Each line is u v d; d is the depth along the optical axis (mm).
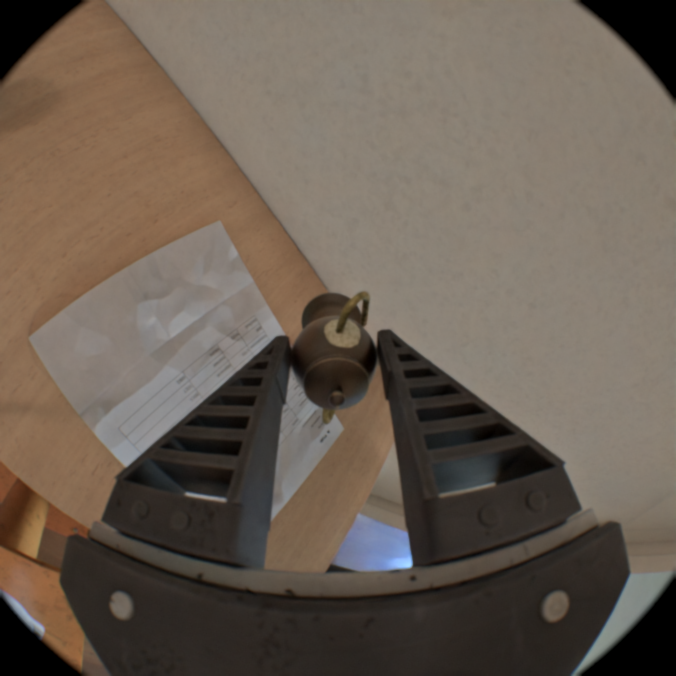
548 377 202
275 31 97
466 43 69
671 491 151
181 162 166
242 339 205
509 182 119
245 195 210
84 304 121
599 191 86
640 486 199
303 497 235
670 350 98
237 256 204
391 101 117
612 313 126
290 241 244
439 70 90
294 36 98
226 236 197
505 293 175
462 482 58
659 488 170
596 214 96
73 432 110
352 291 262
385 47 90
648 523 236
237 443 59
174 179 163
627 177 68
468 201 144
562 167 93
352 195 184
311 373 84
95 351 126
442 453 51
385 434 335
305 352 89
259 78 132
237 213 204
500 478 58
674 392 107
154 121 143
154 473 55
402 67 97
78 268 118
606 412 179
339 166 169
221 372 190
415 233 182
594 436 209
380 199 175
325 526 252
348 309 81
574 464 265
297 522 227
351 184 177
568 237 118
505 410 270
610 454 208
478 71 80
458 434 58
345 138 150
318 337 89
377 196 175
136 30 96
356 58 102
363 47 94
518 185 117
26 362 91
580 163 84
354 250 223
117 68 103
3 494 319
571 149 82
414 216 172
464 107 101
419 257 196
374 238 204
